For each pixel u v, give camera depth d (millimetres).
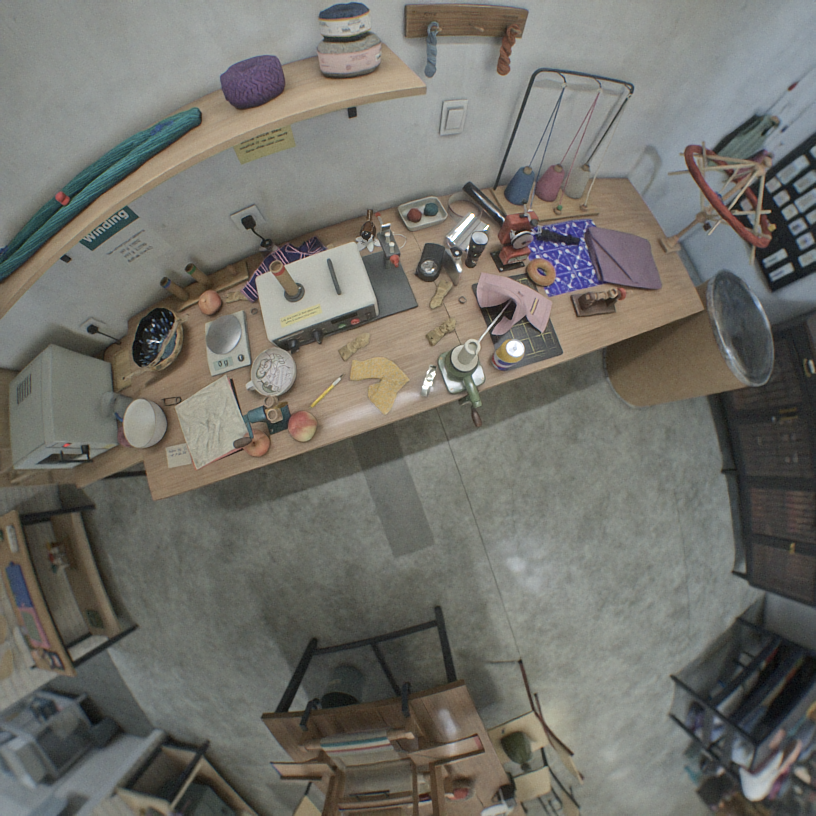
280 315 798
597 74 504
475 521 1675
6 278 321
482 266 951
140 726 1317
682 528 1664
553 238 939
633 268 919
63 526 1417
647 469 1720
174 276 863
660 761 1290
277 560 1626
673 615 1569
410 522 1671
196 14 204
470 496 1693
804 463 945
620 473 1716
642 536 1660
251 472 1692
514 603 1608
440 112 630
